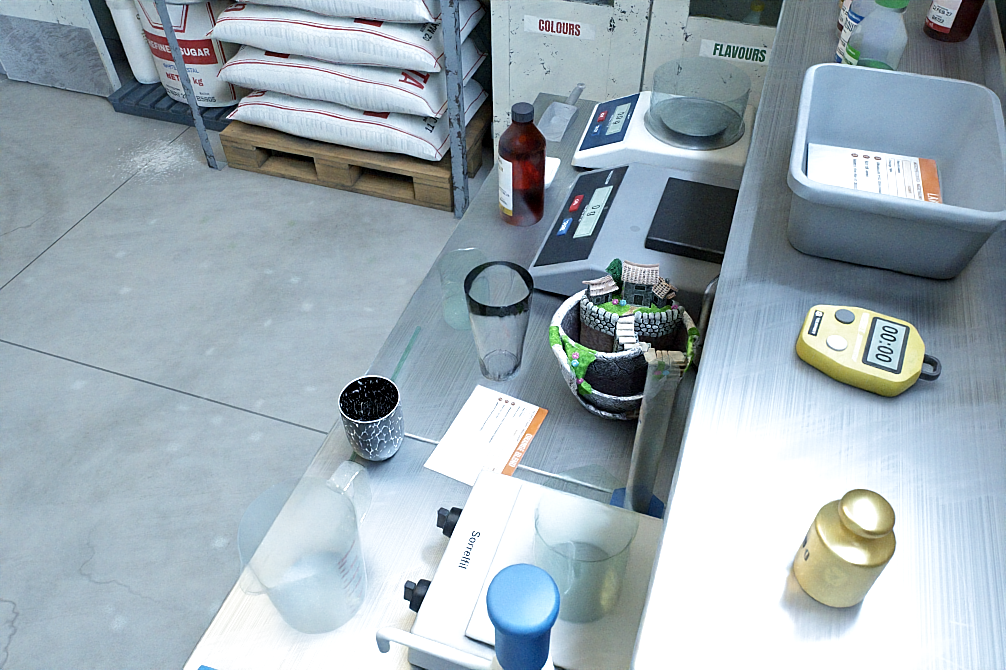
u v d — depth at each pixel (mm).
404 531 912
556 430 1012
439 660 759
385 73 2579
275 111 2785
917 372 497
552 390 1059
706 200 1175
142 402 2195
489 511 828
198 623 1748
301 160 3032
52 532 1911
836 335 515
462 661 531
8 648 1713
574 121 1530
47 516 1943
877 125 684
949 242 547
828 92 680
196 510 1950
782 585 414
